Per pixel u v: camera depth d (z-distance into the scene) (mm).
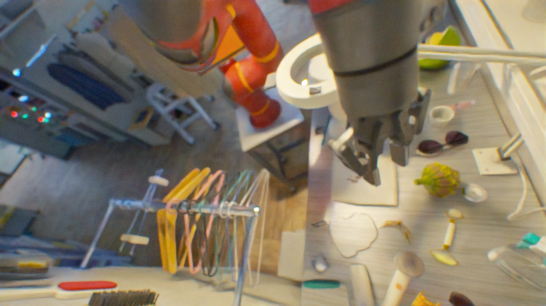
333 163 776
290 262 1166
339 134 800
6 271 445
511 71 309
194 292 679
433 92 745
